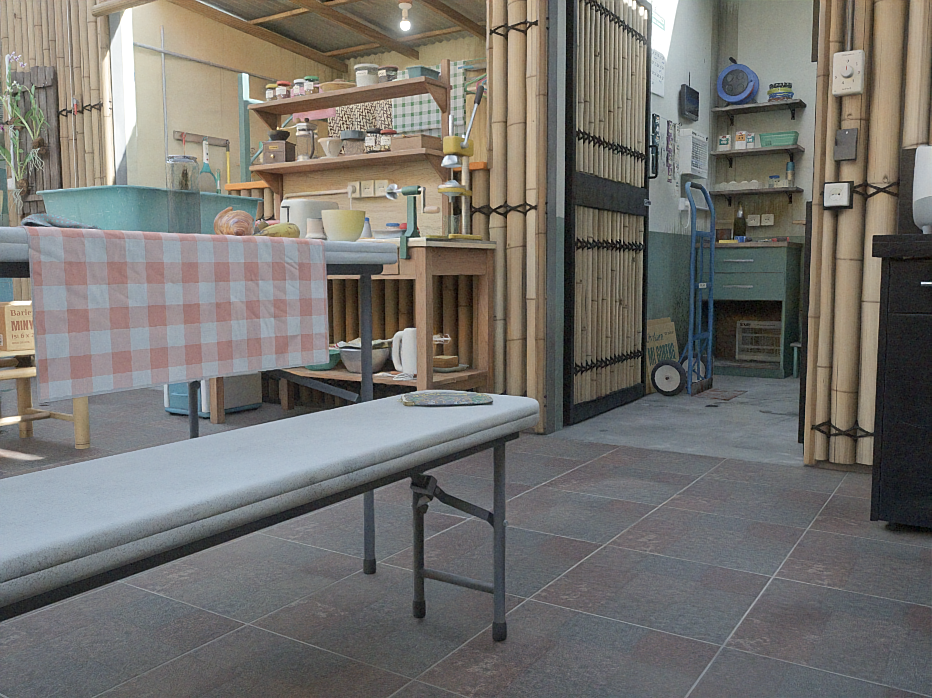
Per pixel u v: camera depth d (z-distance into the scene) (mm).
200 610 1647
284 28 6559
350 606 1664
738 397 4367
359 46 6855
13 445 3227
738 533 2115
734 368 5251
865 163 2642
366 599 1699
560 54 3315
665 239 4822
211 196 1834
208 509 872
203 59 6048
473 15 6128
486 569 1867
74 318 1144
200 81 6035
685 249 5140
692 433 3411
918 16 2508
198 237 1319
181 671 1396
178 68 5869
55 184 5024
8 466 2878
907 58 2552
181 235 1294
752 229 5510
